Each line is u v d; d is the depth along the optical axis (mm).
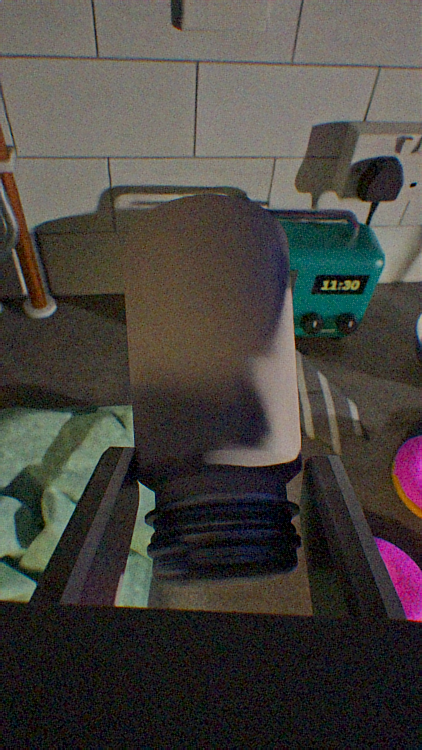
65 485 463
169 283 132
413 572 444
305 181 618
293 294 590
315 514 111
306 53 504
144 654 60
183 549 108
